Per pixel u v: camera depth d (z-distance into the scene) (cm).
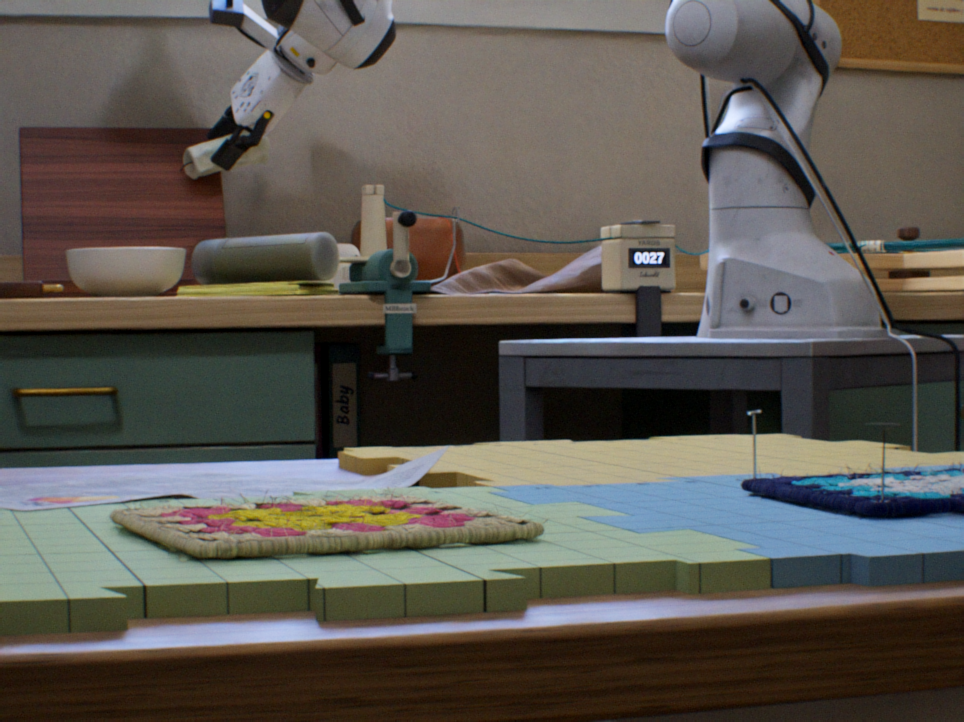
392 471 103.6
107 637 53.9
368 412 282.3
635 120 297.4
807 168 207.4
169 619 57.3
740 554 63.8
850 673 58.5
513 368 204.0
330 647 53.6
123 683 51.8
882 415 244.3
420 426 284.7
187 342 217.6
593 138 295.4
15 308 209.2
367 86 284.5
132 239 258.0
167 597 57.8
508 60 291.1
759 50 201.3
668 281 231.3
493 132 290.5
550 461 107.4
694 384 189.6
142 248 225.9
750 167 204.5
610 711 56.1
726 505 80.7
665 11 296.8
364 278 228.8
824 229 307.5
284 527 67.3
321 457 257.8
